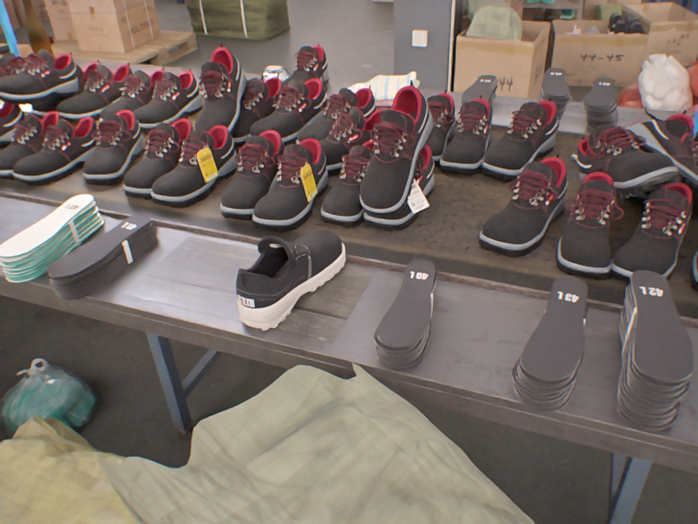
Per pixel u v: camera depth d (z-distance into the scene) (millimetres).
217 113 1722
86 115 2041
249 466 761
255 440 793
